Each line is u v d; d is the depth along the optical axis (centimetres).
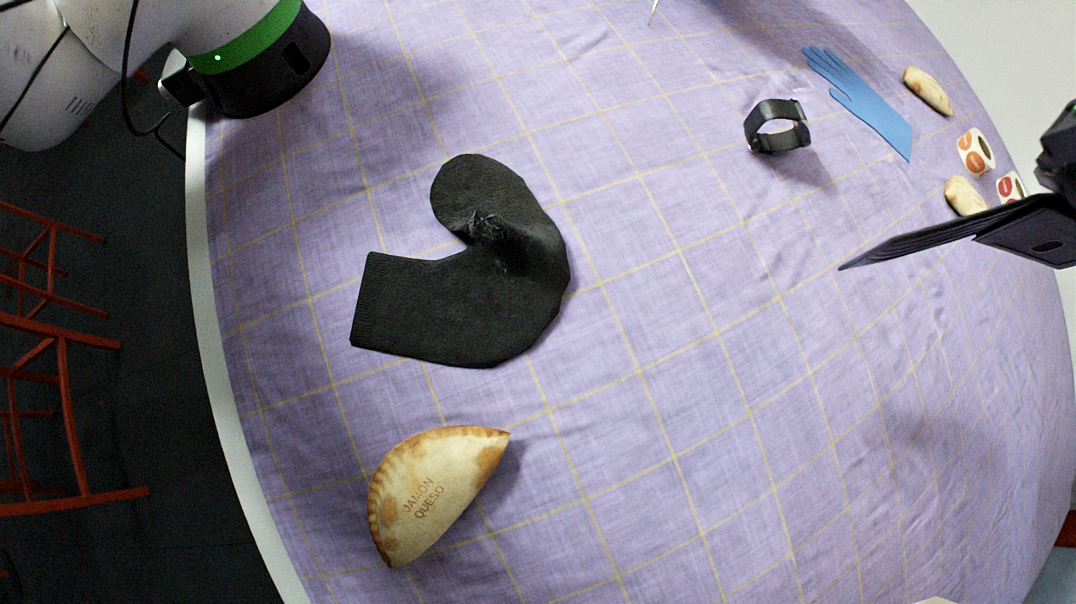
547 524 25.6
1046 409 22.4
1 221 119.5
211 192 33.3
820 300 29.4
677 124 34.1
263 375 28.7
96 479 85.8
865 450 25.5
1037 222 6.8
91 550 76.7
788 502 24.9
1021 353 25.8
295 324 29.8
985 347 26.8
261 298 30.4
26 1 6.8
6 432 62.4
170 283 105.4
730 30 38.2
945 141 35.0
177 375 97.4
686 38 37.5
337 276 30.8
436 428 26.0
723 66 36.4
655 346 28.9
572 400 28.0
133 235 110.8
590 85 35.4
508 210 31.1
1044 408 22.5
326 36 36.7
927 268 29.9
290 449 27.1
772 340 28.7
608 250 31.0
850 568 22.3
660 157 33.2
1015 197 29.1
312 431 27.5
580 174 32.7
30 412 77.7
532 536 25.4
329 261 31.1
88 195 117.5
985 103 37.6
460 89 35.4
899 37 41.1
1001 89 32.1
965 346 27.2
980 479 22.2
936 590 18.9
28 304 104.3
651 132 33.9
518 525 25.6
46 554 71.1
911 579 20.4
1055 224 5.9
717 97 35.1
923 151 34.2
